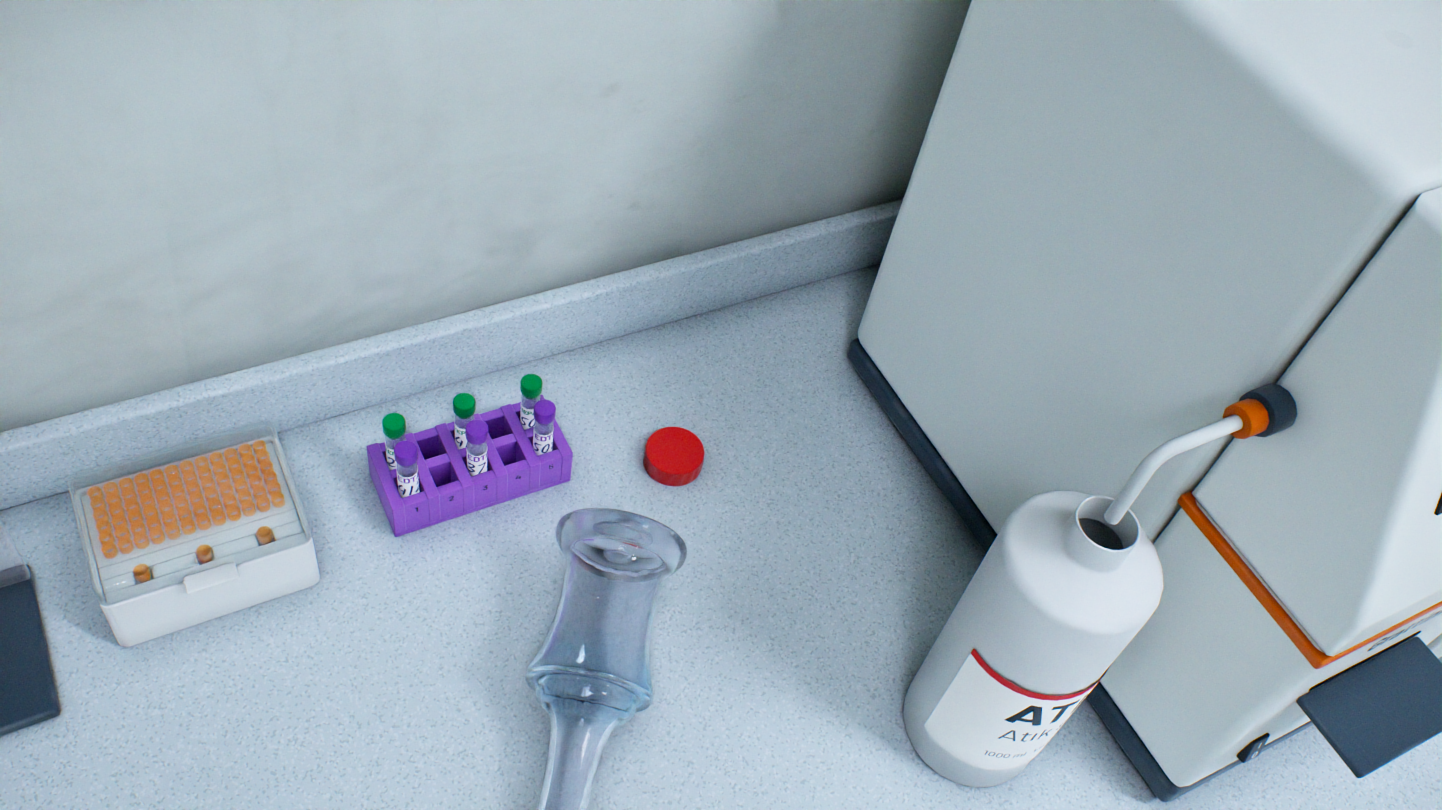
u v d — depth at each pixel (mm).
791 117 925
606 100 827
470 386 933
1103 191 683
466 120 785
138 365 811
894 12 891
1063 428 771
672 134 880
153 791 717
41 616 773
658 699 796
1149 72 631
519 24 748
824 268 1043
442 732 763
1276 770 827
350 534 840
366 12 694
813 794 771
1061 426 772
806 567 874
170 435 833
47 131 660
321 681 772
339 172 769
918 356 895
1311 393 596
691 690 803
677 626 831
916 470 942
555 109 812
